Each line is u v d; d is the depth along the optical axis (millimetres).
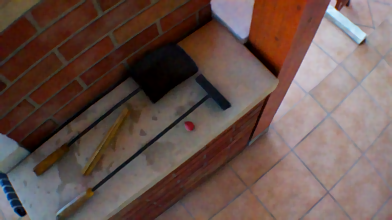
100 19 689
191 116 885
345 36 1950
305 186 1639
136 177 837
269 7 740
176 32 947
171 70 916
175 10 855
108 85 927
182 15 894
